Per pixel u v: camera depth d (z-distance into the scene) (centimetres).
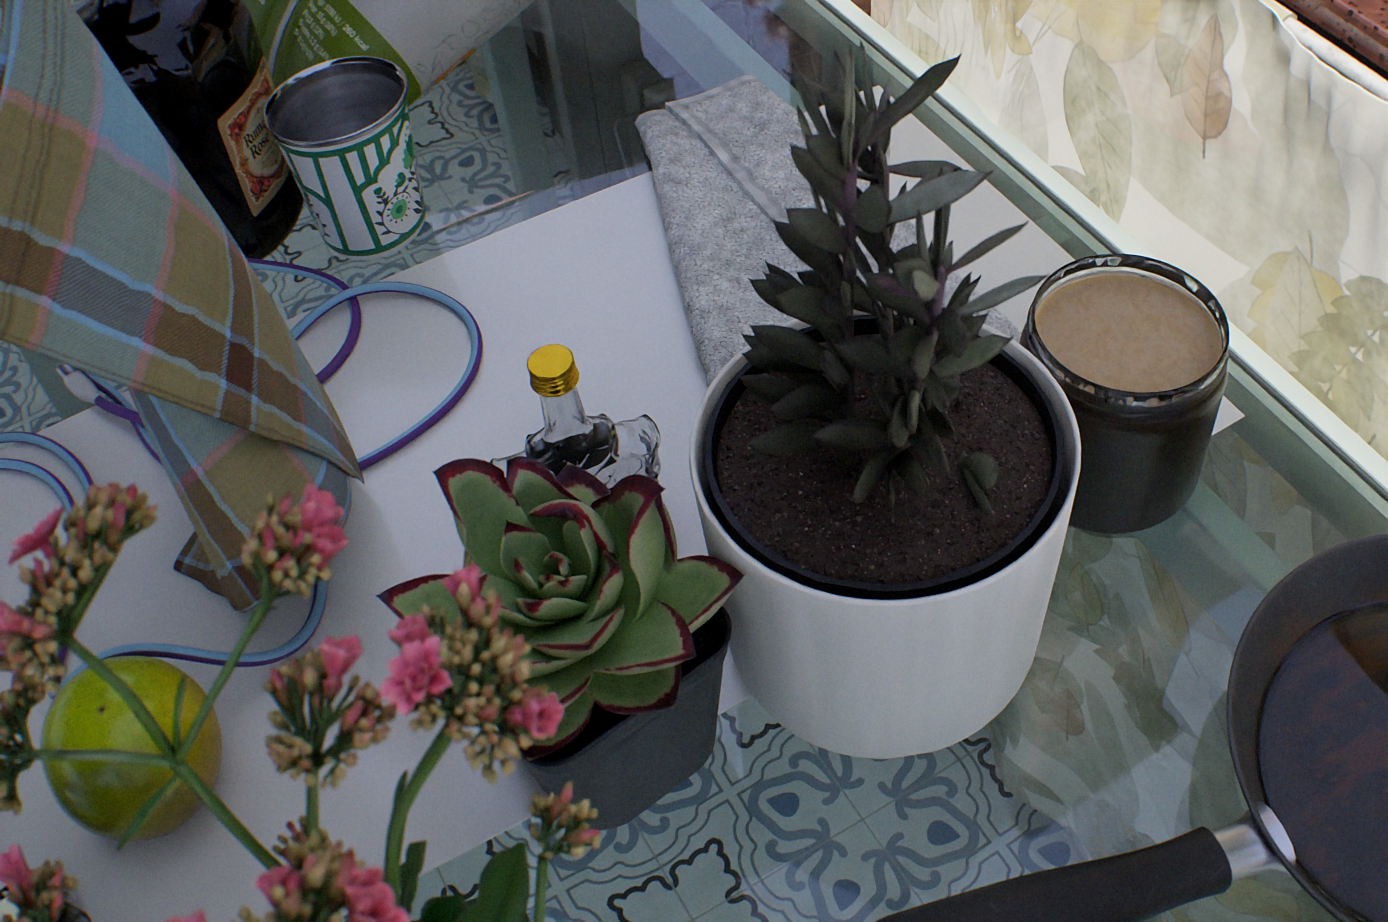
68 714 43.6
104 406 61.8
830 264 39.2
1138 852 44.5
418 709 24.2
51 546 24.7
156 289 41.4
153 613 54.8
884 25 88.1
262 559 25.3
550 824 29.3
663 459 61.7
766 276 40.8
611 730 42.8
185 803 45.5
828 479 46.1
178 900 46.1
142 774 43.7
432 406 63.6
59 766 43.1
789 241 38.8
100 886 46.1
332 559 57.3
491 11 77.8
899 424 39.4
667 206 71.8
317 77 67.7
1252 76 61.3
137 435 61.8
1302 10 59.5
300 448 49.5
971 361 38.8
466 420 63.0
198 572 56.2
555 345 51.7
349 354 65.8
